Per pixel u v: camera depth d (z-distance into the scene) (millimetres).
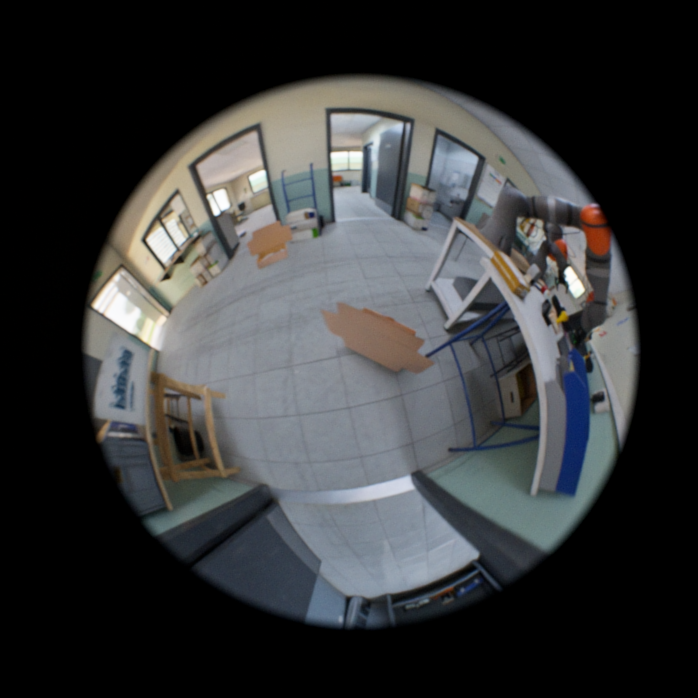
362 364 924
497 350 979
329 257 1292
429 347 971
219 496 214
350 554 304
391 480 666
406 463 708
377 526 495
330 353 945
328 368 911
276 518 380
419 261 1311
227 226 1108
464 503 218
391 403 844
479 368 920
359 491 634
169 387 342
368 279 1174
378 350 767
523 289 194
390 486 646
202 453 550
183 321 1083
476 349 976
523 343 800
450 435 760
